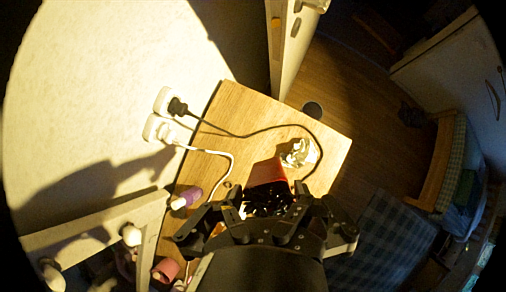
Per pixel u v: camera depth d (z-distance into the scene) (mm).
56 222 81
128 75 188
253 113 473
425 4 938
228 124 480
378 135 1128
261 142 470
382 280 1049
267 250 59
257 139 471
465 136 494
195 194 430
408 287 959
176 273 455
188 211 490
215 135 483
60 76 69
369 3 1117
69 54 69
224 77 523
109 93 167
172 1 172
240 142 476
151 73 235
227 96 482
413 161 1077
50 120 73
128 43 154
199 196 455
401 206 1076
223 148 480
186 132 467
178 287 441
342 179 1157
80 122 130
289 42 322
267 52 804
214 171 482
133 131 256
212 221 143
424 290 575
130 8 116
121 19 115
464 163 489
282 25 233
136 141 275
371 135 1135
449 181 589
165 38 217
